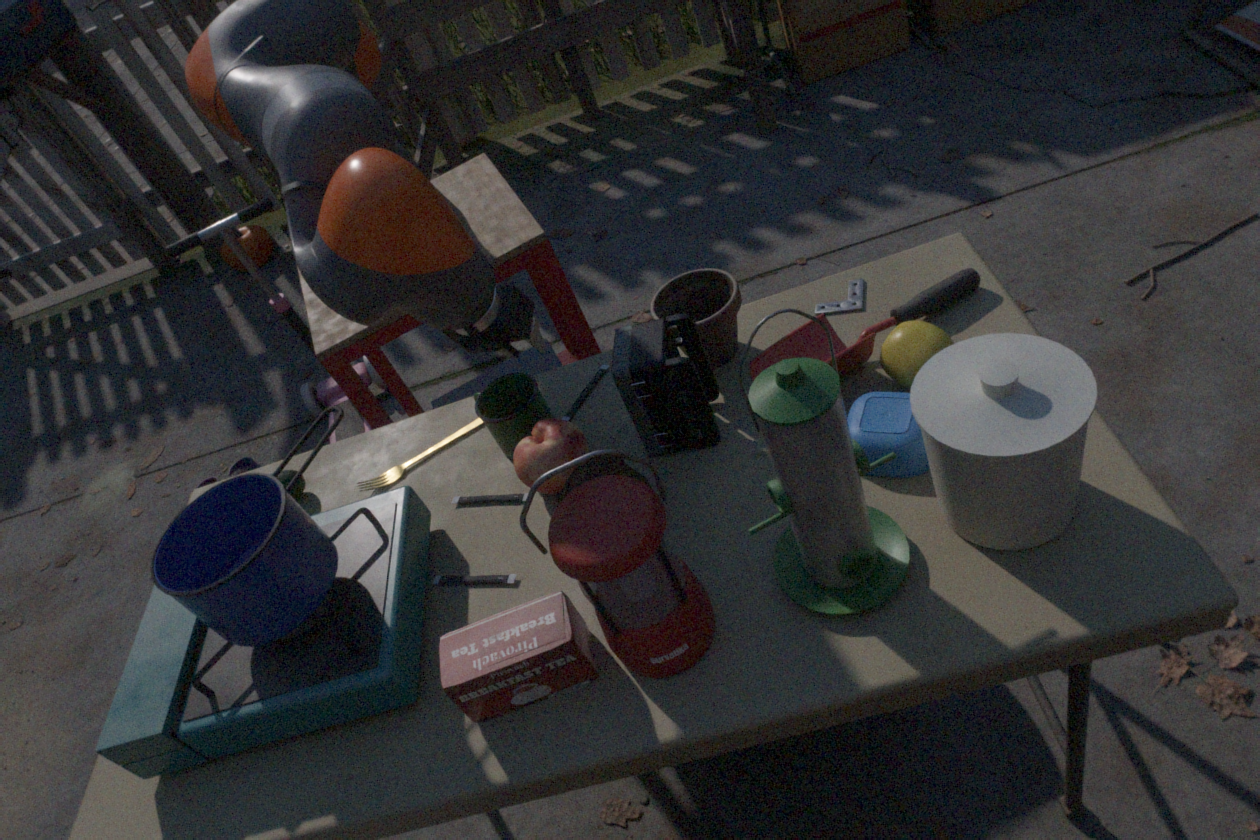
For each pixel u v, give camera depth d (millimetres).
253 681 928
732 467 1008
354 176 802
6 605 2562
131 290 3895
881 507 901
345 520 1058
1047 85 2576
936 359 803
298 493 1227
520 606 873
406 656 919
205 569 960
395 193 796
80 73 3217
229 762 962
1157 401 1711
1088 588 769
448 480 1163
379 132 948
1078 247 2075
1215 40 2447
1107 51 2590
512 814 1580
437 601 1021
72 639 2351
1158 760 1291
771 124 2919
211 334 3320
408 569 989
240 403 2901
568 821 1535
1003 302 1041
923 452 897
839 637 818
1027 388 743
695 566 930
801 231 2496
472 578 1018
